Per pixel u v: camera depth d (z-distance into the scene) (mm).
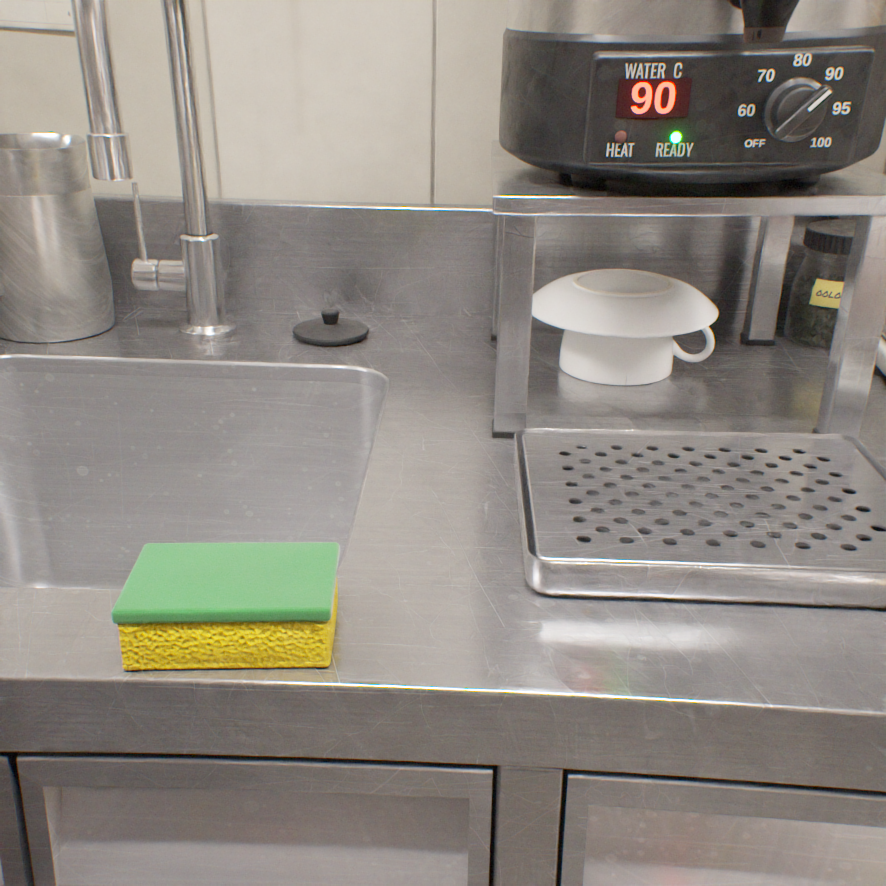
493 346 897
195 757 479
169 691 462
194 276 888
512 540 578
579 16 613
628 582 515
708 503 576
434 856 504
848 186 658
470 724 461
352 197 974
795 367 850
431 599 520
